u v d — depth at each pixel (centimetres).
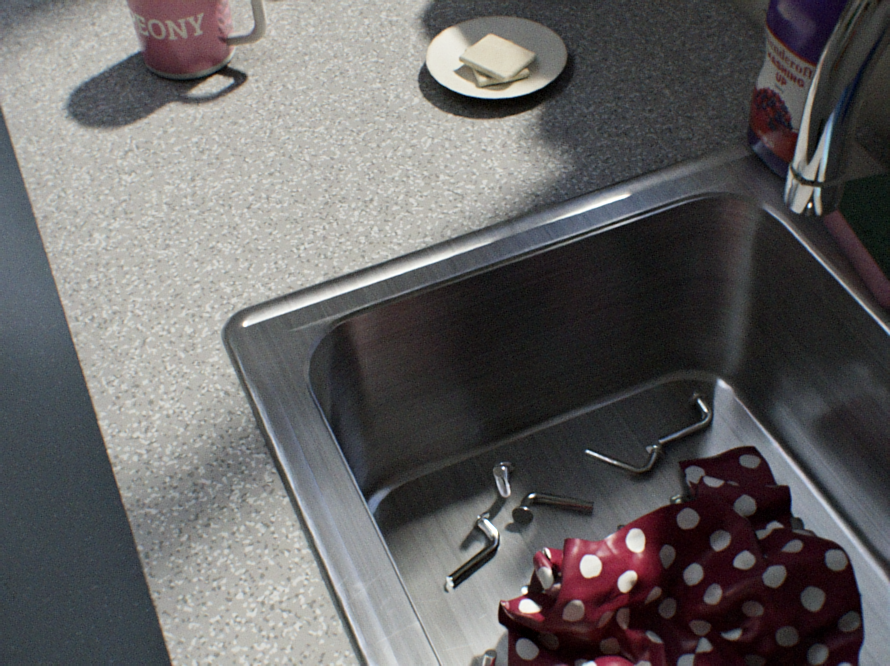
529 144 92.5
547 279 86.2
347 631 64.7
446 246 84.6
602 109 95.1
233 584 67.1
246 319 80.6
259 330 80.0
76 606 170.5
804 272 84.5
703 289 93.0
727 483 86.4
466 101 96.6
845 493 87.2
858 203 81.1
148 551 68.9
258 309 81.2
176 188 90.8
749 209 87.3
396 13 105.8
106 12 108.1
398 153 92.5
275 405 75.4
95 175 92.3
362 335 82.2
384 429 88.7
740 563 79.5
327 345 80.5
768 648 78.4
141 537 69.6
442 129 94.3
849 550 86.5
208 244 86.4
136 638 166.6
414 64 100.4
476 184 89.6
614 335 92.9
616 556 78.5
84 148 94.7
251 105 97.6
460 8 105.9
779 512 86.0
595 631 79.1
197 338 80.1
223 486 71.8
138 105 98.3
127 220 88.6
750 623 79.1
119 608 169.9
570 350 91.9
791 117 84.2
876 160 88.8
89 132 96.1
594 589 77.7
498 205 87.9
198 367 78.4
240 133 95.1
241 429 74.7
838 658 77.1
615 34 102.1
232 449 73.6
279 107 97.2
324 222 87.5
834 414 85.8
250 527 69.7
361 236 86.3
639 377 97.3
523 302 86.6
